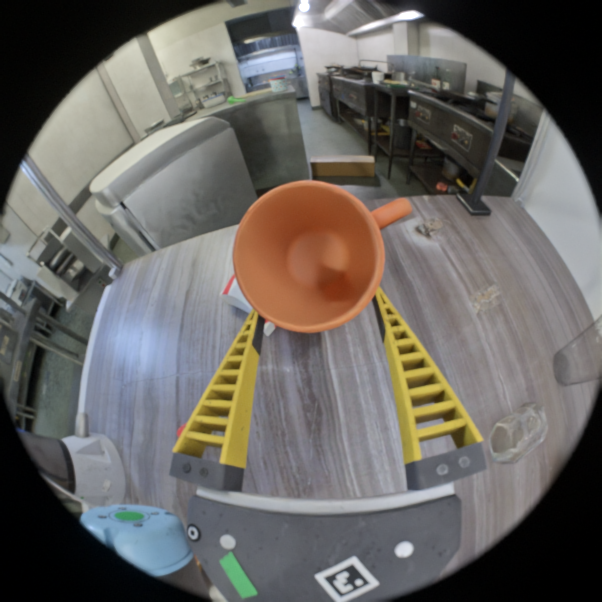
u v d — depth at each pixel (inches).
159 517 2.48
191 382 9.98
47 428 39.19
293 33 101.98
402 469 6.65
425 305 10.07
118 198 22.22
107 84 47.75
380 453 7.21
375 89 50.78
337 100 97.14
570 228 7.72
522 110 21.42
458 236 11.90
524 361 7.34
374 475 6.77
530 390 6.52
